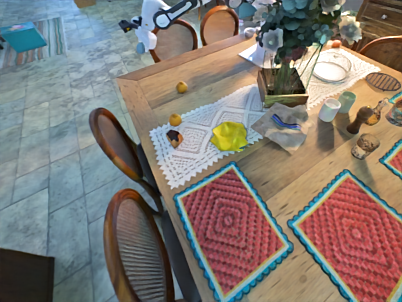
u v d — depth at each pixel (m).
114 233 0.615
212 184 0.872
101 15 4.159
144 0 1.090
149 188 1.122
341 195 0.822
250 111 1.157
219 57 1.556
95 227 1.456
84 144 1.953
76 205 1.566
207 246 0.718
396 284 0.648
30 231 1.465
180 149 0.999
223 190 0.850
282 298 0.628
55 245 1.398
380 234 0.732
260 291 0.638
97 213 1.520
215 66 1.476
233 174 0.900
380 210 0.783
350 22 0.754
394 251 0.701
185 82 1.359
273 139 1.001
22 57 3.082
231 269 0.672
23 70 2.854
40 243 1.412
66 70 2.828
